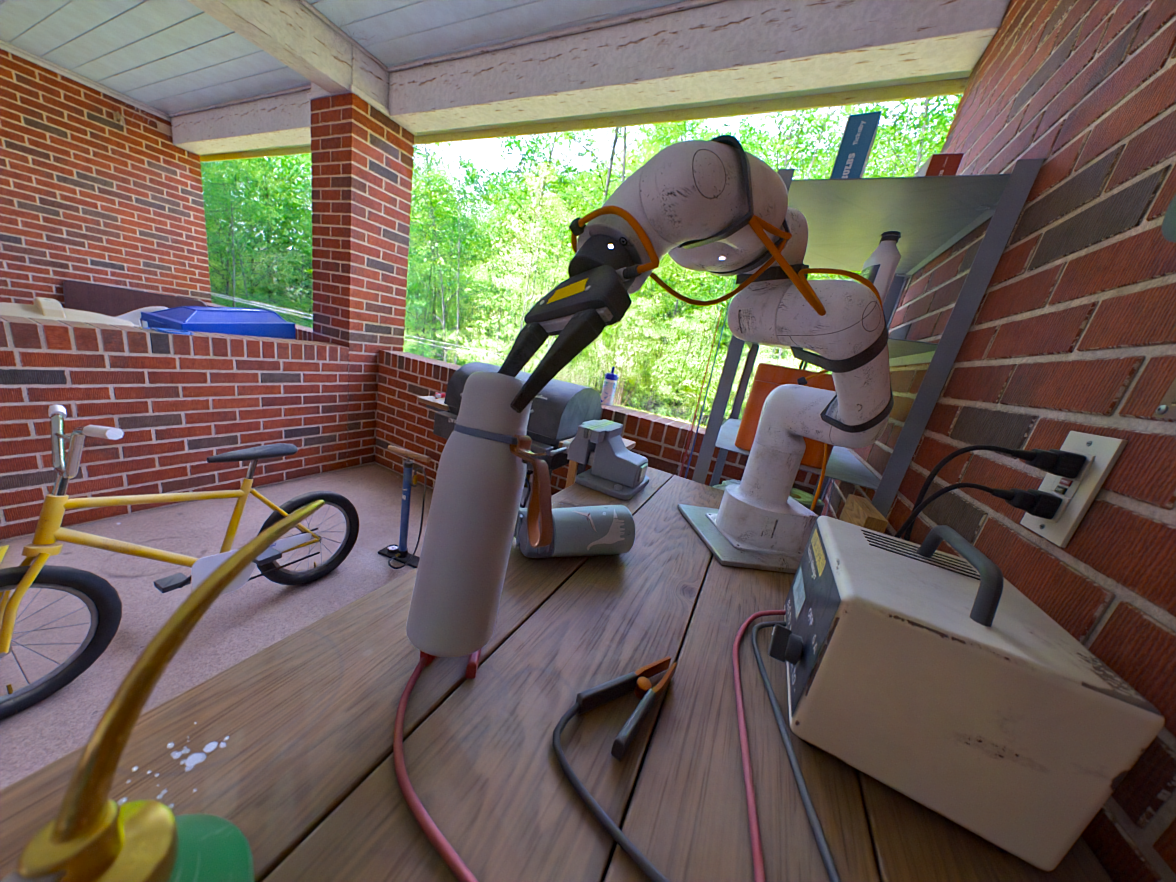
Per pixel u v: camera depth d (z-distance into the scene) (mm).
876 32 1272
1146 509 323
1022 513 450
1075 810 241
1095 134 542
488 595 296
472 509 279
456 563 280
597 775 270
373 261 2483
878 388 468
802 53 1368
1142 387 356
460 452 282
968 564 380
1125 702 225
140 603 1354
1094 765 234
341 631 348
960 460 614
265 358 2113
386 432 2793
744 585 544
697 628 438
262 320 2351
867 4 1272
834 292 415
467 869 209
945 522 601
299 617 1411
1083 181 533
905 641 269
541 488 268
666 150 305
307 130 2751
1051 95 702
